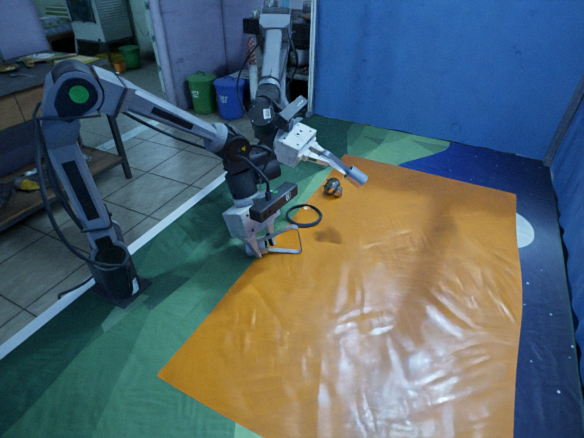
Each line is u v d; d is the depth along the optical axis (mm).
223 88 3209
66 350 625
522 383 585
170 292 734
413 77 1268
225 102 3294
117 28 4726
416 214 956
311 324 675
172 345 637
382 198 1014
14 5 2044
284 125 783
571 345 642
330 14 1275
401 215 951
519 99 1152
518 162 1199
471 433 523
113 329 661
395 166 1163
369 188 1055
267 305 710
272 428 528
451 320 685
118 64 4559
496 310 704
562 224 919
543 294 739
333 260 813
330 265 800
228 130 671
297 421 536
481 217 948
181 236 875
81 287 745
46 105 473
